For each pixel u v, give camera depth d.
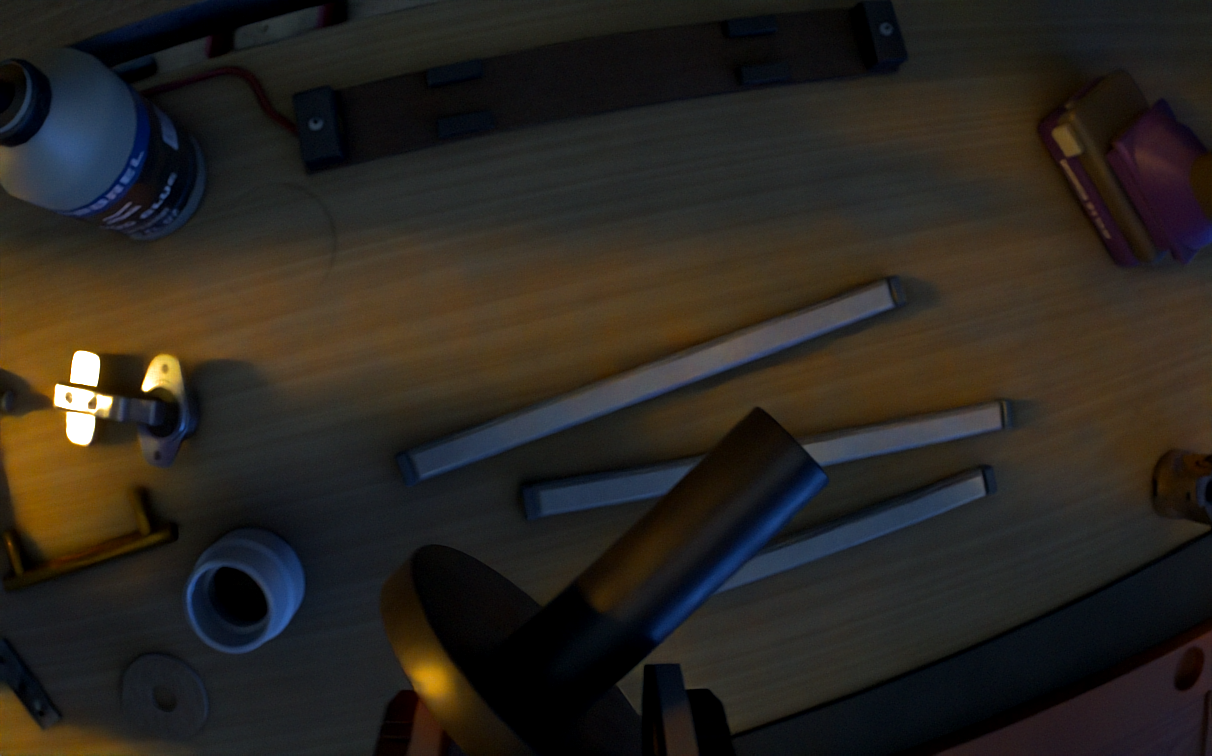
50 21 0.428
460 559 0.187
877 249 0.521
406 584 0.158
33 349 0.453
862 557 0.525
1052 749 0.527
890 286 0.512
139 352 0.463
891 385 0.525
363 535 0.485
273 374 0.475
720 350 0.497
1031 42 0.534
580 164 0.495
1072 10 0.539
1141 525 0.557
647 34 0.492
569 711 0.164
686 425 0.508
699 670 0.513
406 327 0.485
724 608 0.514
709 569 0.162
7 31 0.423
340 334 0.480
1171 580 0.559
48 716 0.454
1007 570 0.541
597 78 0.489
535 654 0.164
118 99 0.326
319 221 0.476
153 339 0.464
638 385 0.491
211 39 0.729
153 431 0.450
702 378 0.508
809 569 0.521
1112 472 0.552
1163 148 0.460
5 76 0.271
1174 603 0.560
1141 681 0.537
